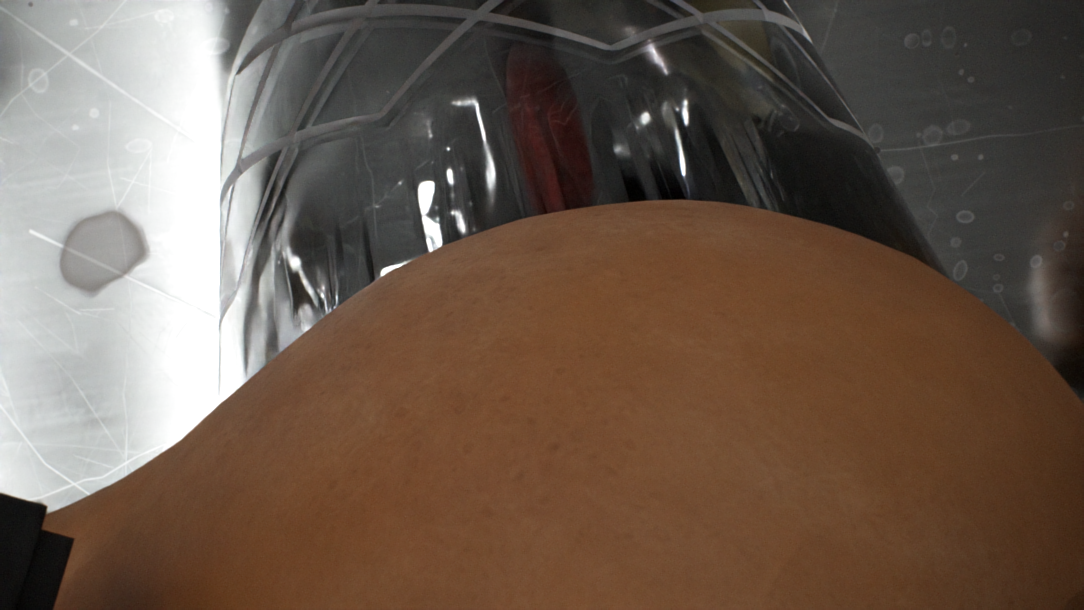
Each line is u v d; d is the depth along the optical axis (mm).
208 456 155
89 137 403
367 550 138
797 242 151
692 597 133
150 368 420
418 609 135
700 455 136
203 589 147
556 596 133
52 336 416
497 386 141
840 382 140
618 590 133
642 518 134
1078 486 149
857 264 151
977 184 419
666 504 135
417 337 147
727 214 154
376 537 138
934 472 140
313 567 140
